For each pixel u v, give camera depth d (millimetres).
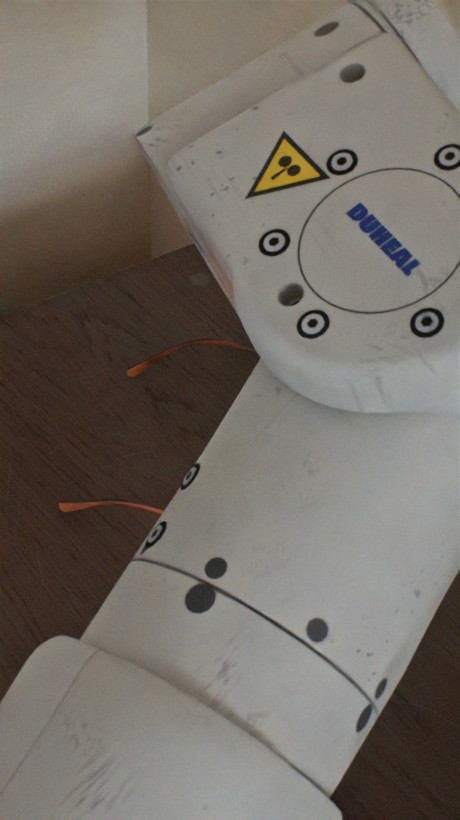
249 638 404
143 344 977
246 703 400
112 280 1021
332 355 411
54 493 885
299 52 493
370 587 415
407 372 404
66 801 385
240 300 431
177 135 489
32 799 390
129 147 1112
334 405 420
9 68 1020
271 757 395
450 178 428
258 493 420
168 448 912
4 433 919
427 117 440
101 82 1067
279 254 432
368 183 435
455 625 822
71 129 1075
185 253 1043
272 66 494
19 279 1123
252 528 415
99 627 423
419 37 478
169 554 422
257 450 427
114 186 1124
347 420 424
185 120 493
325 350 413
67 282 1150
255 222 440
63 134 1073
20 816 388
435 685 794
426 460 422
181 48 1033
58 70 1042
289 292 429
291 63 491
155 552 427
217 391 947
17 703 415
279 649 404
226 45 985
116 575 843
